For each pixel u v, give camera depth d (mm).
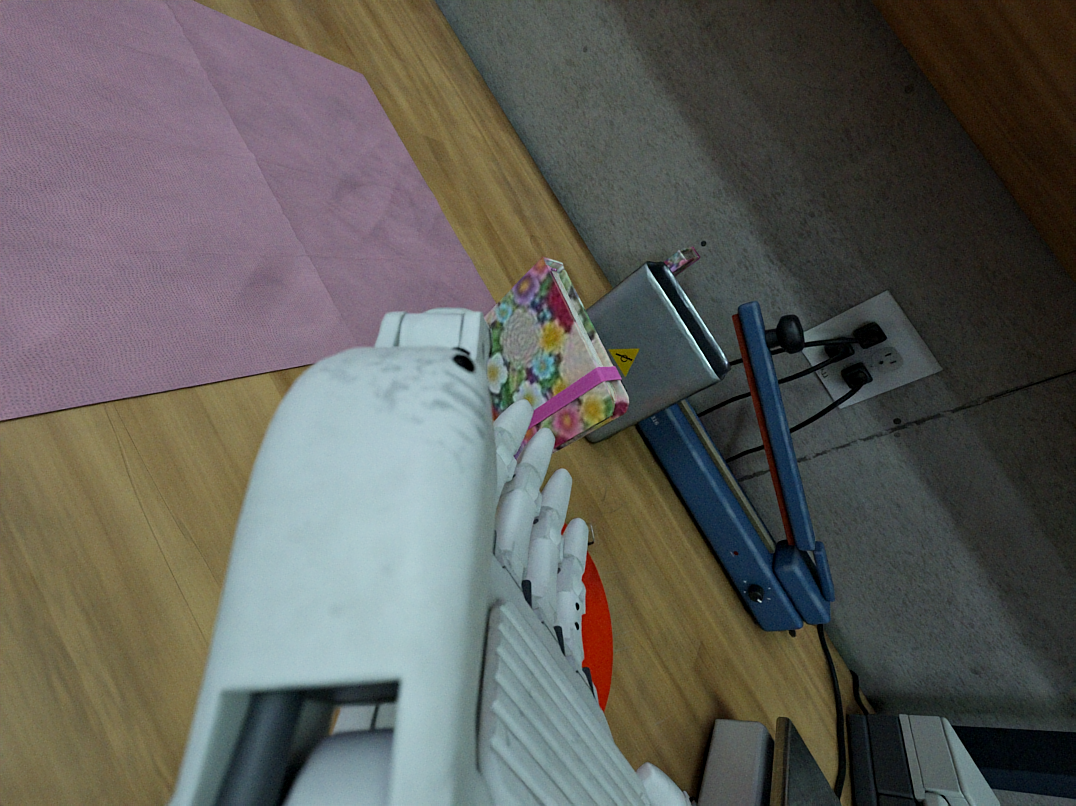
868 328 536
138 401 205
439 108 591
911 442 574
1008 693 588
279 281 288
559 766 58
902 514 603
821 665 618
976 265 493
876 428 593
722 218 633
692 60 600
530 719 58
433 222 450
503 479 126
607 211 734
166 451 204
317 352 283
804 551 526
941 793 461
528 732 55
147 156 264
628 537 433
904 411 569
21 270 197
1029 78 324
